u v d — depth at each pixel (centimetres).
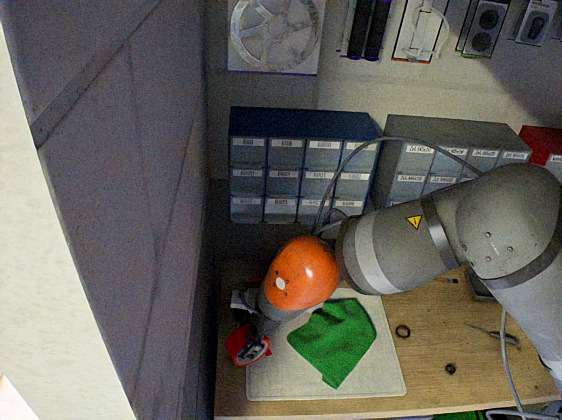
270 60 85.0
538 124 103.2
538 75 94.2
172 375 53.6
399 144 91.6
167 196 49.2
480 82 95.1
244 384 97.0
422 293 123.2
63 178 20.0
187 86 62.8
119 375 30.1
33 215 19.7
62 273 22.5
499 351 108.3
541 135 99.2
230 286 120.1
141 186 36.5
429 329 113.0
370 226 62.4
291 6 78.1
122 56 29.0
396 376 100.9
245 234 123.0
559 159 93.9
